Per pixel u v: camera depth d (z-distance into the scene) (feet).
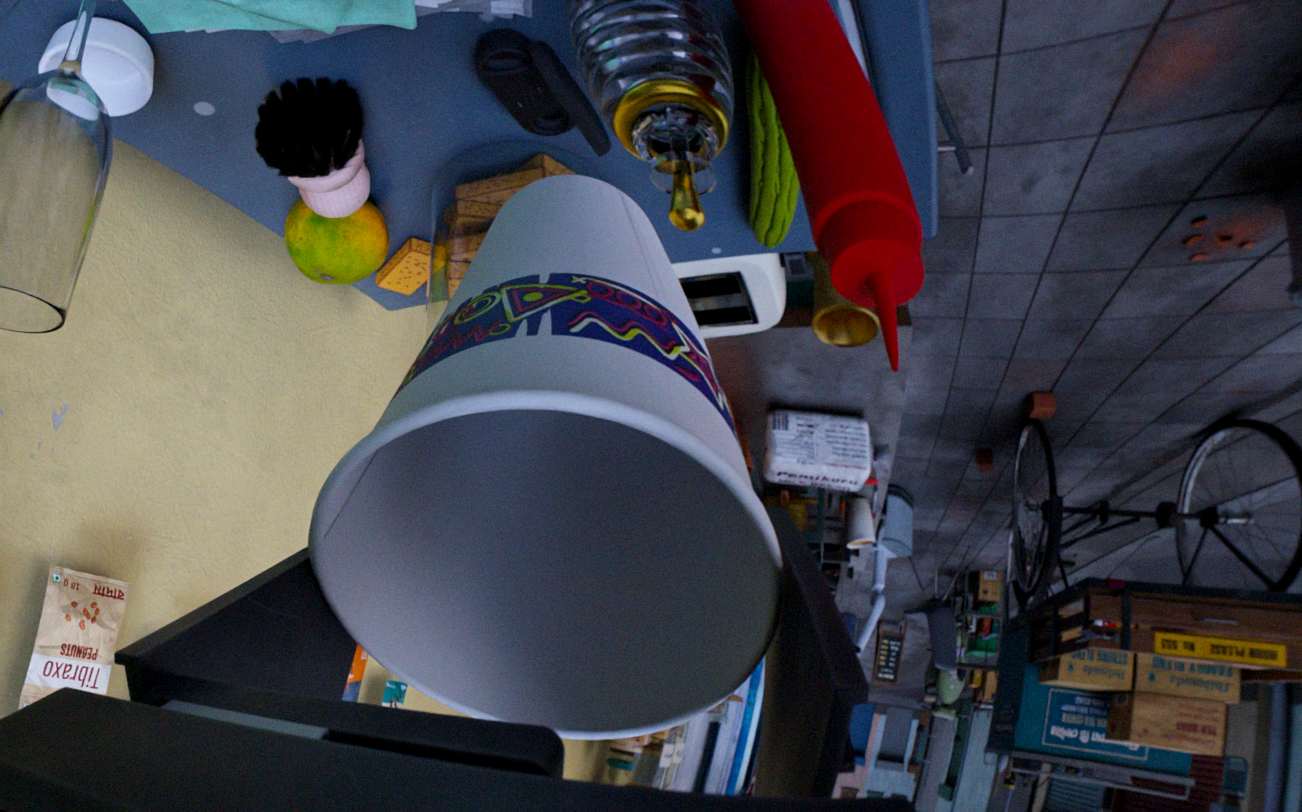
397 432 0.291
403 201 1.462
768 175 0.684
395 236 1.622
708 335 1.583
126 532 1.775
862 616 13.651
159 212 1.782
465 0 0.808
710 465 0.197
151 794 0.199
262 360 1.975
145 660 0.303
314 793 0.179
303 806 0.174
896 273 0.294
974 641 5.670
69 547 1.700
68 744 0.244
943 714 6.985
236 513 1.949
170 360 1.816
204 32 1.119
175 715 0.249
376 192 1.465
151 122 1.450
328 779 0.184
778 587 0.199
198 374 1.863
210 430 1.890
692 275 1.367
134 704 0.266
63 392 1.671
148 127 1.472
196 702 0.282
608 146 0.841
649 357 0.245
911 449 4.664
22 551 1.641
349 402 2.171
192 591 1.887
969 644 6.001
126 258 1.738
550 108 0.911
